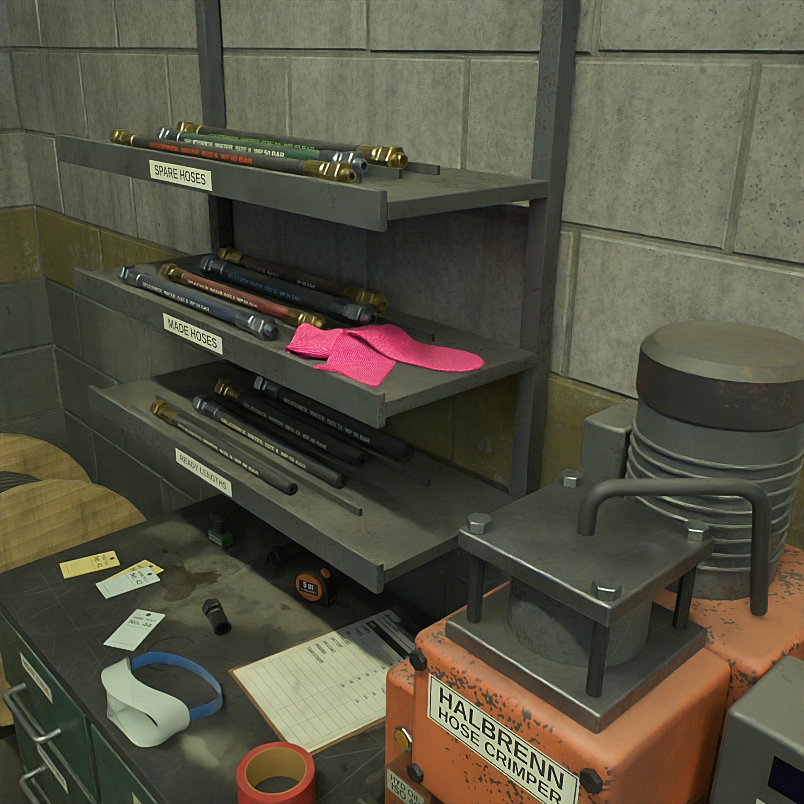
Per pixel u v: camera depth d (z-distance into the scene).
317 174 0.988
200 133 1.386
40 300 2.465
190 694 1.305
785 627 0.722
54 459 2.263
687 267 0.983
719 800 0.656
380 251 1.365
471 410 1.300
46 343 2.512
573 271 1.106
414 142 1.251
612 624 0.630
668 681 0.657
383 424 0.972
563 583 0.598
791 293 0.903
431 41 1.180
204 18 1.501
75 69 1.989
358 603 1.527
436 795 0.742
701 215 0.957
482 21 1.109
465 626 0.688
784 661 0.681
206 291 1.401
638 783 0.612
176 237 1.835
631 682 0.629
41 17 2.055
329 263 1.468
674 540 0.652
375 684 1.324
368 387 0.972
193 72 1.631
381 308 1.282
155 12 1.679
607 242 1.052
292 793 1.072
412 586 1.521
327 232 1.452
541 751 0.626
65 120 2.095
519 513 0.688
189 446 1.341
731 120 0.906
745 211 0.918
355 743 1.217
